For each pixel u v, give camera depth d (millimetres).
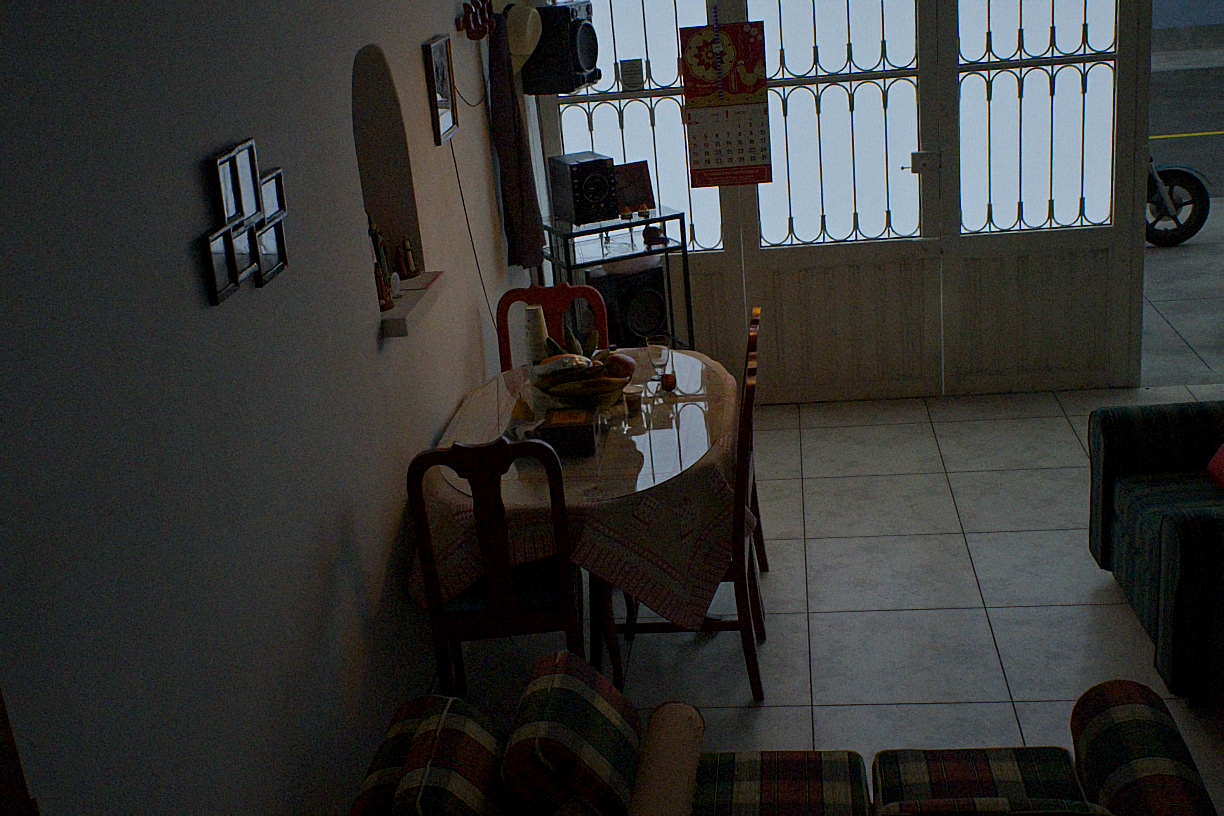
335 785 3362
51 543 2159
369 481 3743
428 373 4390
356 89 4195
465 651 4635
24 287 2120
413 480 3671
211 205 2817
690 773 2993
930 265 6268
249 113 3040
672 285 6460
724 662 4419
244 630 2872
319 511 3348
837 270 6349
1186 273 7997
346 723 3463
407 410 4136
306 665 3211
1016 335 6357
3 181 2078
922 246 6211
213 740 2699
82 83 2326
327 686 3342
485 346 5204
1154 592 4069
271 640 3012
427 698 3261
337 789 3375
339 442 3518
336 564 3449
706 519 4045
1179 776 2736
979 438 5964
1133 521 4237
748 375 3977
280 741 3034
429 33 4617
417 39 4462
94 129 2358
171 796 2513
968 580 4779
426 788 2714
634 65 6146
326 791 3299
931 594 4710
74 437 2242
